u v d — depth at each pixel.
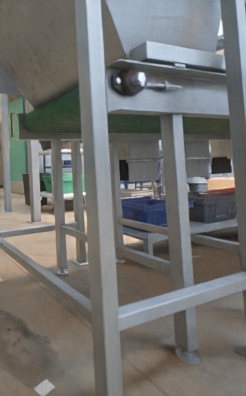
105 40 0.747
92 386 0.638
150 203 1.778
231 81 0.741
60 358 0.735
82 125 0.563
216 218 1.651
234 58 0.733
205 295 0.626
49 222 2.519
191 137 1.672
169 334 0.820
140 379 0.654
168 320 0.892
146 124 1.169
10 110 5.577
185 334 0.706
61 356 0.742
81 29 0.558
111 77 0.697
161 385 0.633
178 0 0.758
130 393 0.614
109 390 0.510
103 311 0.516
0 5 1.008
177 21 0.769
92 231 0.540
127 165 1.738
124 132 1.440
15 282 1.235
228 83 0.748
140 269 1.323
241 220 0.727
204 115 0.787
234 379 0.643
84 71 0.552
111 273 0.527
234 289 0.664
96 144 0.531
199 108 0.819
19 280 1.255
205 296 0.626
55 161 1.312
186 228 0.721
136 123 1.127
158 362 0.707
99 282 0.523
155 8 0.734
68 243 1.817
